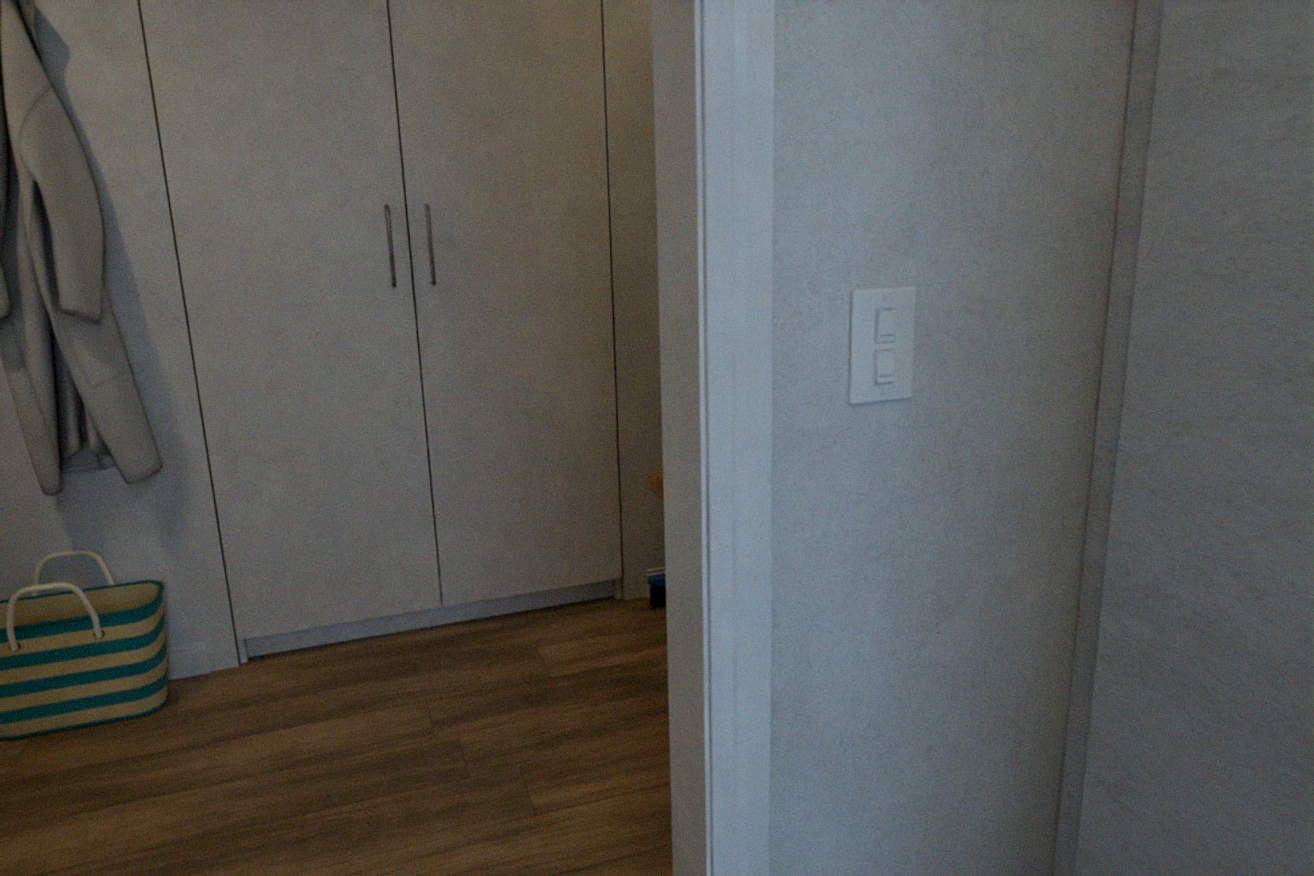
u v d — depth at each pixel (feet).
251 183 7.384
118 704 7.333
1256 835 2.954
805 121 2.815
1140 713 3.348
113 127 6.994
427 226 7.792
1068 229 3.238
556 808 6.190
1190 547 3.072
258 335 7.656
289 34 7.237
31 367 6.800
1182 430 3.053
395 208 7.791
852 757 3.454
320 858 5.771
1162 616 3.210
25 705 7.088
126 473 7.278
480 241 8.087
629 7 8.072
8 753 6.986
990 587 3.493
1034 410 3.370
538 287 8.351
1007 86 3.025
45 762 6.859
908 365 3.113
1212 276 2.889
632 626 8.809
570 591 9.331
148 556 7.767
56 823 6.167
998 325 3.230
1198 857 3.175
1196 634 3.086
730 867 3.322
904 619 3.388
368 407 8.087
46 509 7.429
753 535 3.019
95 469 7.457
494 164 7.980
